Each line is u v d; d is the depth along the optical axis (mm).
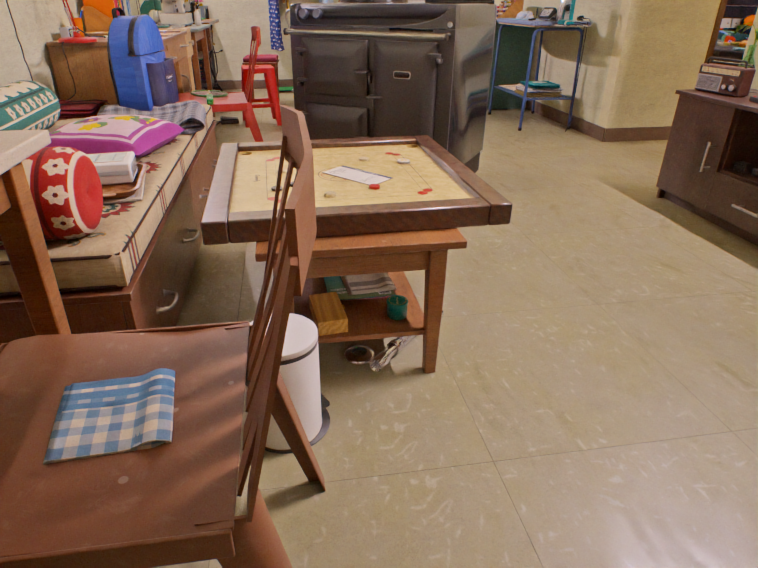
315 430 1238
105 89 2676
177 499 600
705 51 3721
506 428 1284
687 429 1281
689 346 1591
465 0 2910
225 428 696
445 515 1066
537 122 4524
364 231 1279
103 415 713
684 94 2512
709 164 2411
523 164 3358
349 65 2610
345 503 1091
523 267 2060
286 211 397
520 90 4278
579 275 2002
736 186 2272
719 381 1444
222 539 560
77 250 1115
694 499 1100
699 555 988
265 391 505
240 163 1695
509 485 1132
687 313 1760
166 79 2377
